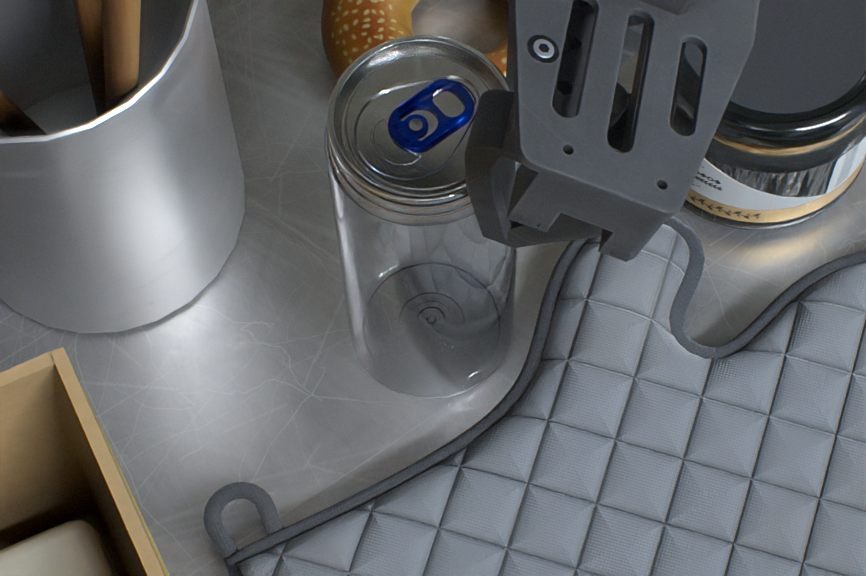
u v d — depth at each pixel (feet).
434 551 2.291
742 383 2.365
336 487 2.416
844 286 2.415
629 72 2.627
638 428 2.344
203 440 2.441
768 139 2.319
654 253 2.431
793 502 2.307
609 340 2.387
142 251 2.324
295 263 2.529
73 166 2.105
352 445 2.436
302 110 2.611
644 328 2.396
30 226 2.219
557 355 2.392
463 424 2.445
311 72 2.632
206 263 2.463
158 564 1.856
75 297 2.388
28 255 2.295
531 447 2.337
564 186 1.670
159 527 2.399
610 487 2.317
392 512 2.314
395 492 2.339
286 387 2.466
